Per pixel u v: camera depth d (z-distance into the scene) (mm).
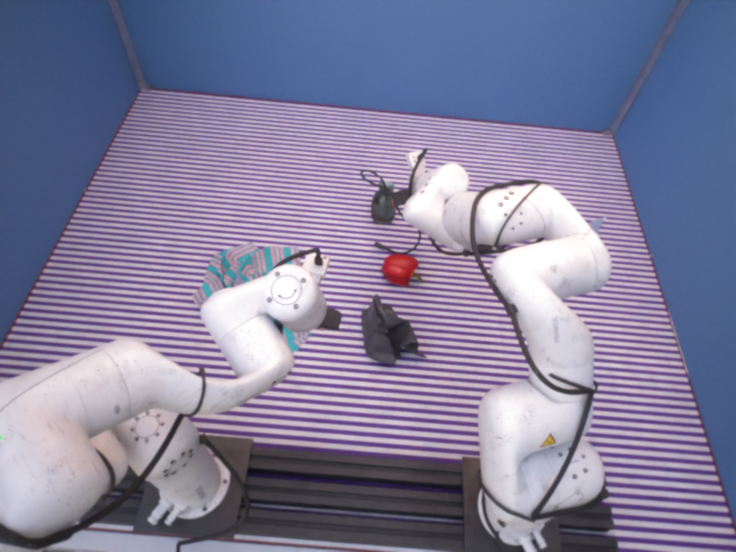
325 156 1570
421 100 1677
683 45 1366
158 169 1490
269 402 1114
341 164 1554
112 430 721
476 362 1204
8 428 445
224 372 1146
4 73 1083
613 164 1641
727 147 1158
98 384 504
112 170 1475
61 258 1290
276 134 1612
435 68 1581
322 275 795
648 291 1358
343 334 1222
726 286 1121
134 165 1492
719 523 1034
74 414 484
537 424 671
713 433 1119
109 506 503
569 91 1616
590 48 1498
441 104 1684
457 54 1539
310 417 1101
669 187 1371
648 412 1161
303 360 1176
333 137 1622
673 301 1307
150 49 1588
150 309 1224
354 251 1367
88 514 929
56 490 433
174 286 1266
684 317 1257
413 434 1095
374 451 1069
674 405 1176
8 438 441
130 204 1407
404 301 1287
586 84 1593
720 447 1094
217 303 648
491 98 1654
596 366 1219
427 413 1124
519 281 661
